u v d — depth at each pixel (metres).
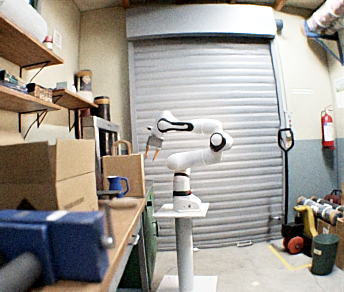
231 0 2.497
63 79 2.295
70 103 2.142
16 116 1.483
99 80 2.718
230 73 2.662
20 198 0.772
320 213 2.140
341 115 2.537
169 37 2.599
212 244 2.686
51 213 0.620
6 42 1.082
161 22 2.485
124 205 0.586
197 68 2.669
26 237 0.523
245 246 2.611
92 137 1.668
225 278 1.970
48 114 1.979
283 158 2.630
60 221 0.555
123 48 2.701
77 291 0.512
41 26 1.249
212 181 2.681
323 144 2.609
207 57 2.669
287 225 2.228
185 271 1.770
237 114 2.674
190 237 1.782
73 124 2.446
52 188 0.758
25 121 1.603
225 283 1.885
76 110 2.663
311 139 2.703
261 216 2.667
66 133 2.367
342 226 1.744
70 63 2.466
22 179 0.766
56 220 0.557
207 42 2.667
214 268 2.183
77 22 2.606
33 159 0.751
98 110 2.552
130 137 2.735
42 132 1.866
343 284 1.462
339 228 1.788
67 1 2.243
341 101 2.499
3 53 1.207
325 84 2.675
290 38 2.662
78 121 2.581
